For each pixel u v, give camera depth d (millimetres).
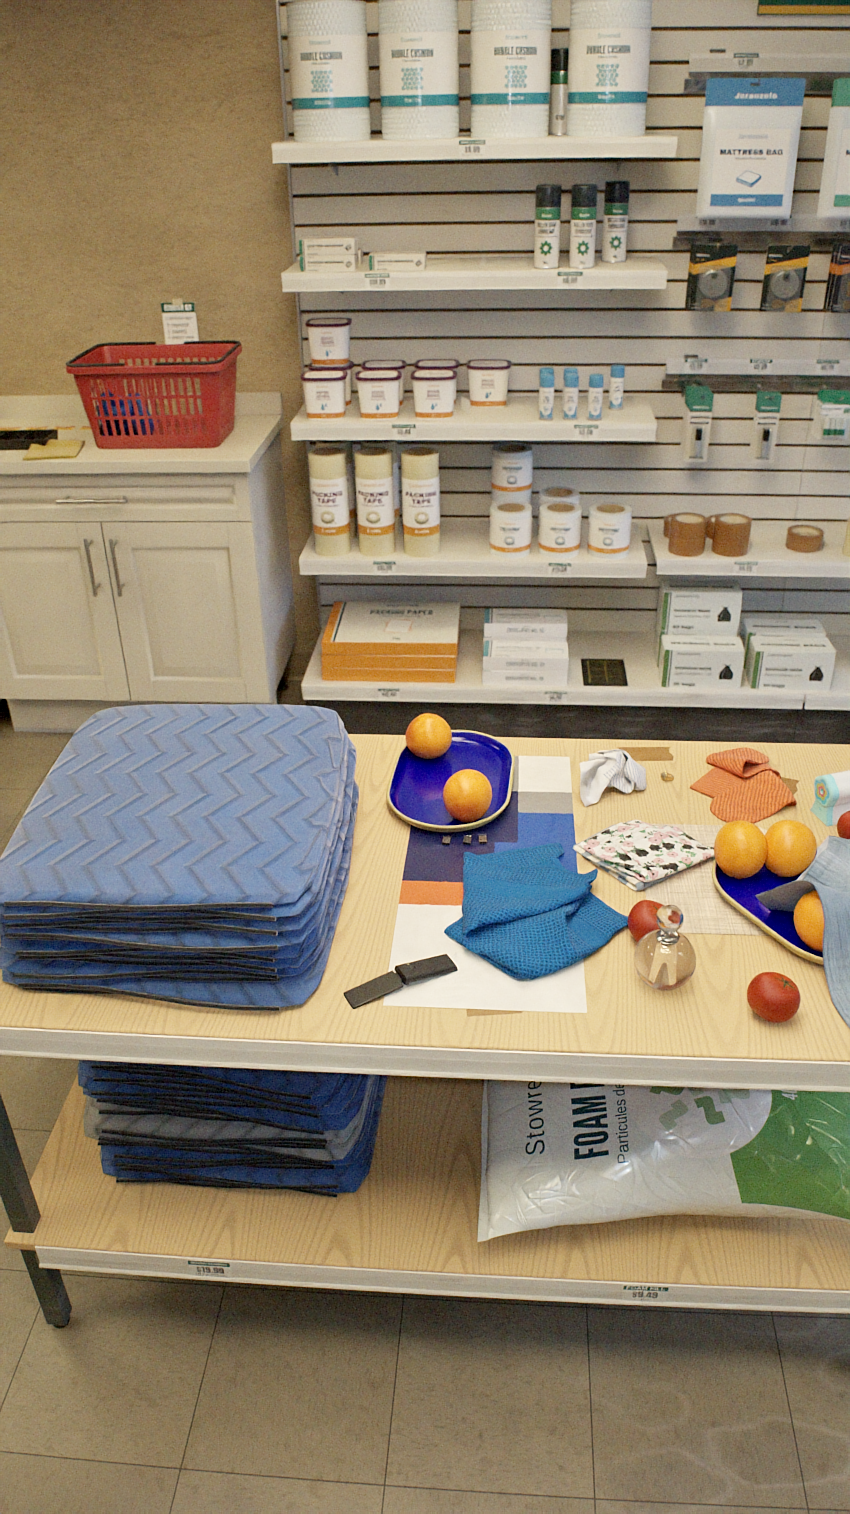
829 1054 1334
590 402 2963
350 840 1685
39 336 3276
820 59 2735
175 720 1736
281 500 3423
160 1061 1411
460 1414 1675
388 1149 1794
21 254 3157
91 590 3191
